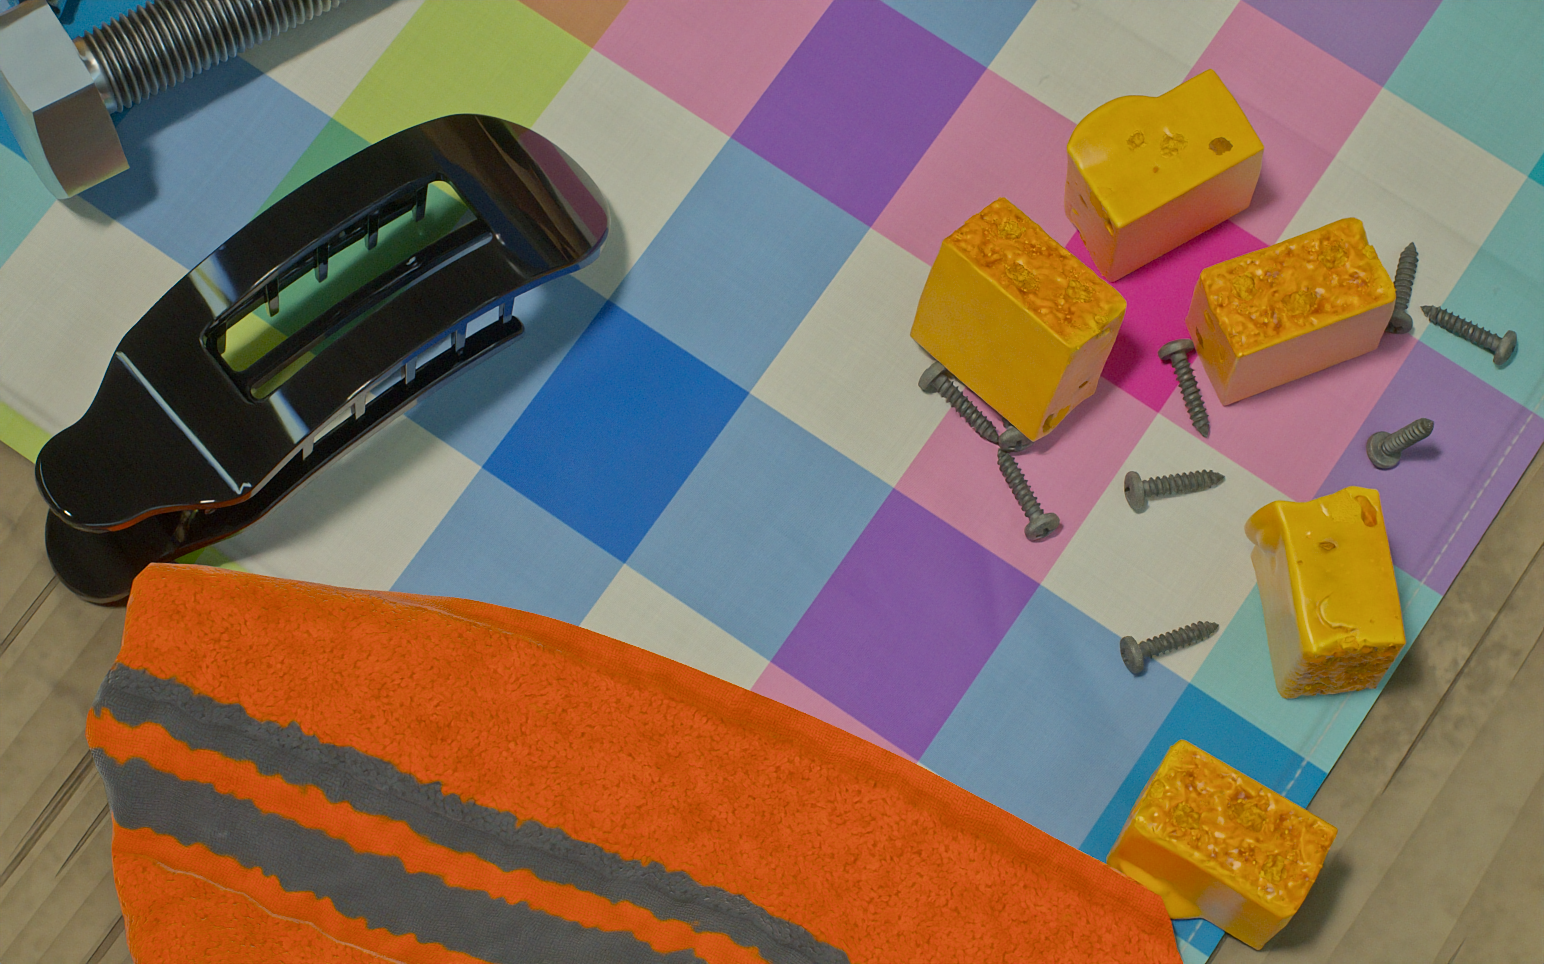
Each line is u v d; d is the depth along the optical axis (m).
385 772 0.653
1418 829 0.671
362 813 0.652
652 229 0.706
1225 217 0.705
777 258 0.704
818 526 0.686
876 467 0.691
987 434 0.690
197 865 0.650
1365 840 0.670
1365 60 0.721
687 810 0.662
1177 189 0.676
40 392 0.693
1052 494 0.689
